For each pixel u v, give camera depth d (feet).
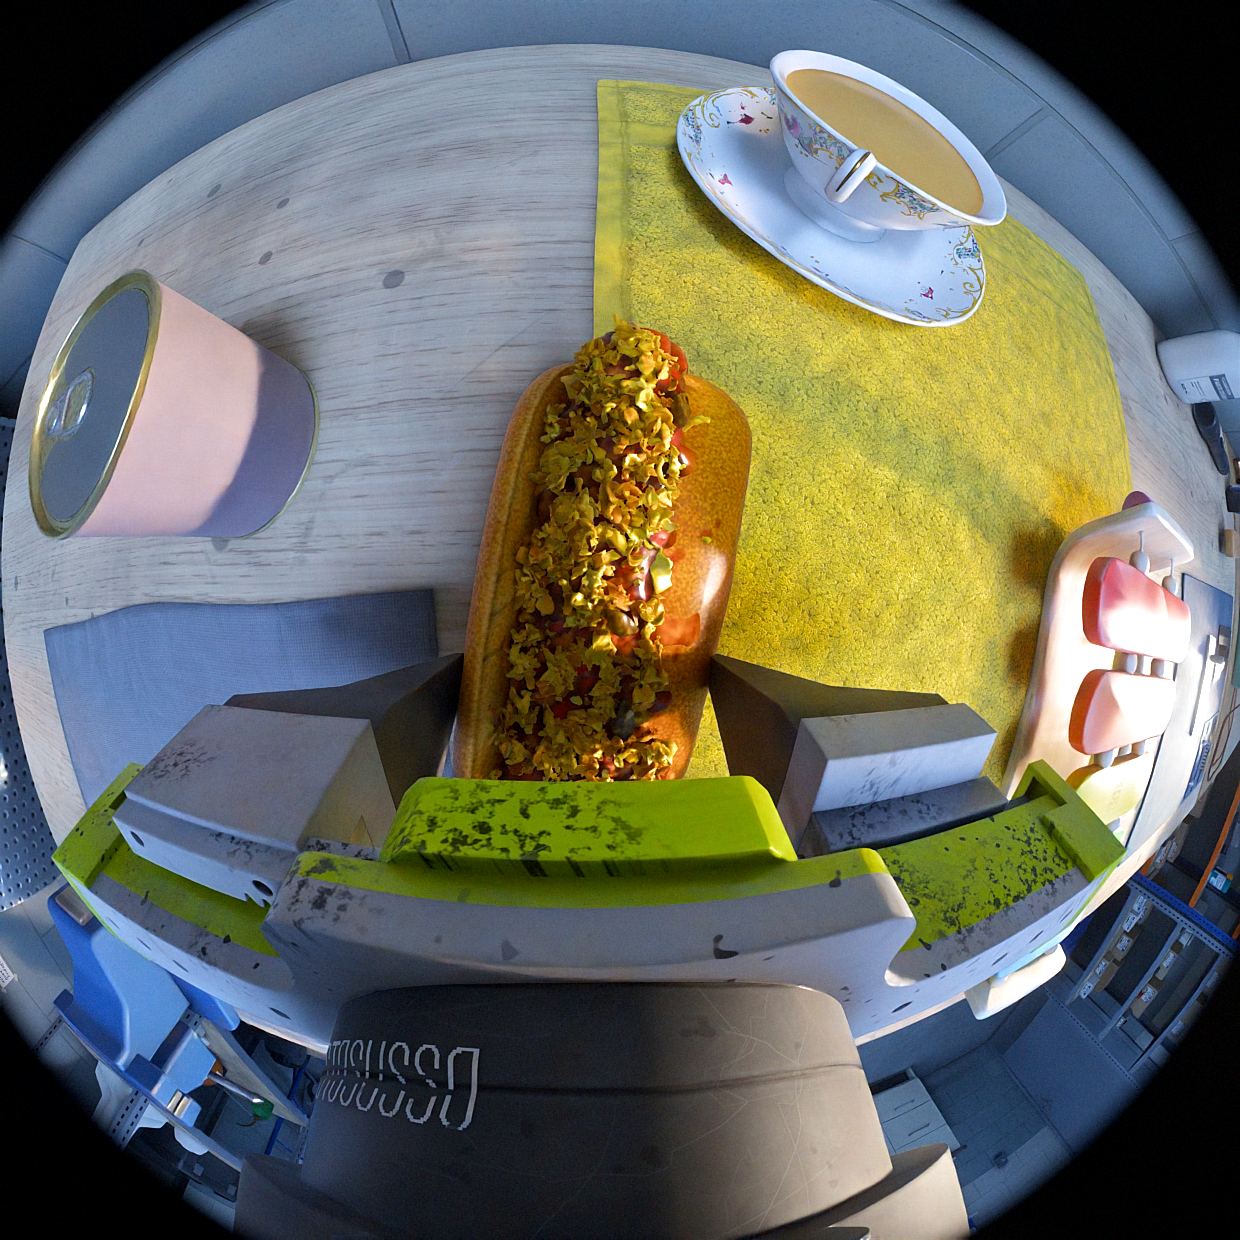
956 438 0.503
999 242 0.456
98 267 0.354
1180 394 0.488
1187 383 0.414
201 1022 2.074
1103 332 0.496
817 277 0.397
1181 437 0.544
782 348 0.481
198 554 0.485
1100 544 0.438
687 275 0.464
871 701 0.261
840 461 0.501
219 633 0.496
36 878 0.561
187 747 0.179
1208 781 0.840
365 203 0.430
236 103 0.263
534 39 0.364
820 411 0.493
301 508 0.489
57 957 1.062
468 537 0.506
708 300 0.470
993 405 0.499
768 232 0.429
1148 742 0.651
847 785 0.207
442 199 0.440
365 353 0.469
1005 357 0.490
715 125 0.386
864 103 0.243
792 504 0.506
